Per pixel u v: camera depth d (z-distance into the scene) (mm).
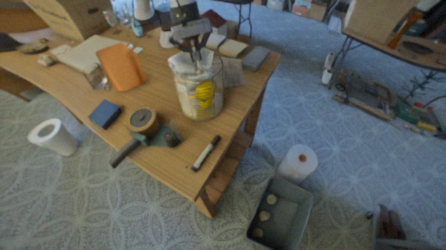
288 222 1148
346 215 1163
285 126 1654
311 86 2014
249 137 1334
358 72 2287
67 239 968
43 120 1570
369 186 1296
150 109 538
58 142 1193
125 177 1290
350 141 1573
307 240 1069
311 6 3145
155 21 712
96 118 540
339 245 1031
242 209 1206
